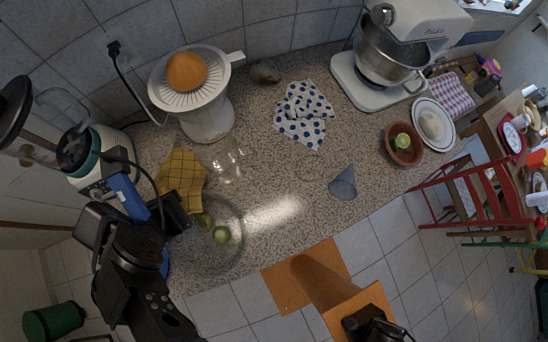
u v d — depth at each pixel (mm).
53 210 834
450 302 1142
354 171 518
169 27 379
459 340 1028
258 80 549
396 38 334
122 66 372
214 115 441
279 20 484
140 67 438
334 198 500
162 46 416
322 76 597
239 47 528
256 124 552
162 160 526
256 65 526
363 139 542
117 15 292
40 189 629
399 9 298
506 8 685
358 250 1298
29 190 587
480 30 860
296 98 522
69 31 259
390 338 266
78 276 1211
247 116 559
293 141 539
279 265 1269
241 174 516
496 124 743
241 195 503
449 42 390
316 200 499
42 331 708
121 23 312
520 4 669
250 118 557
